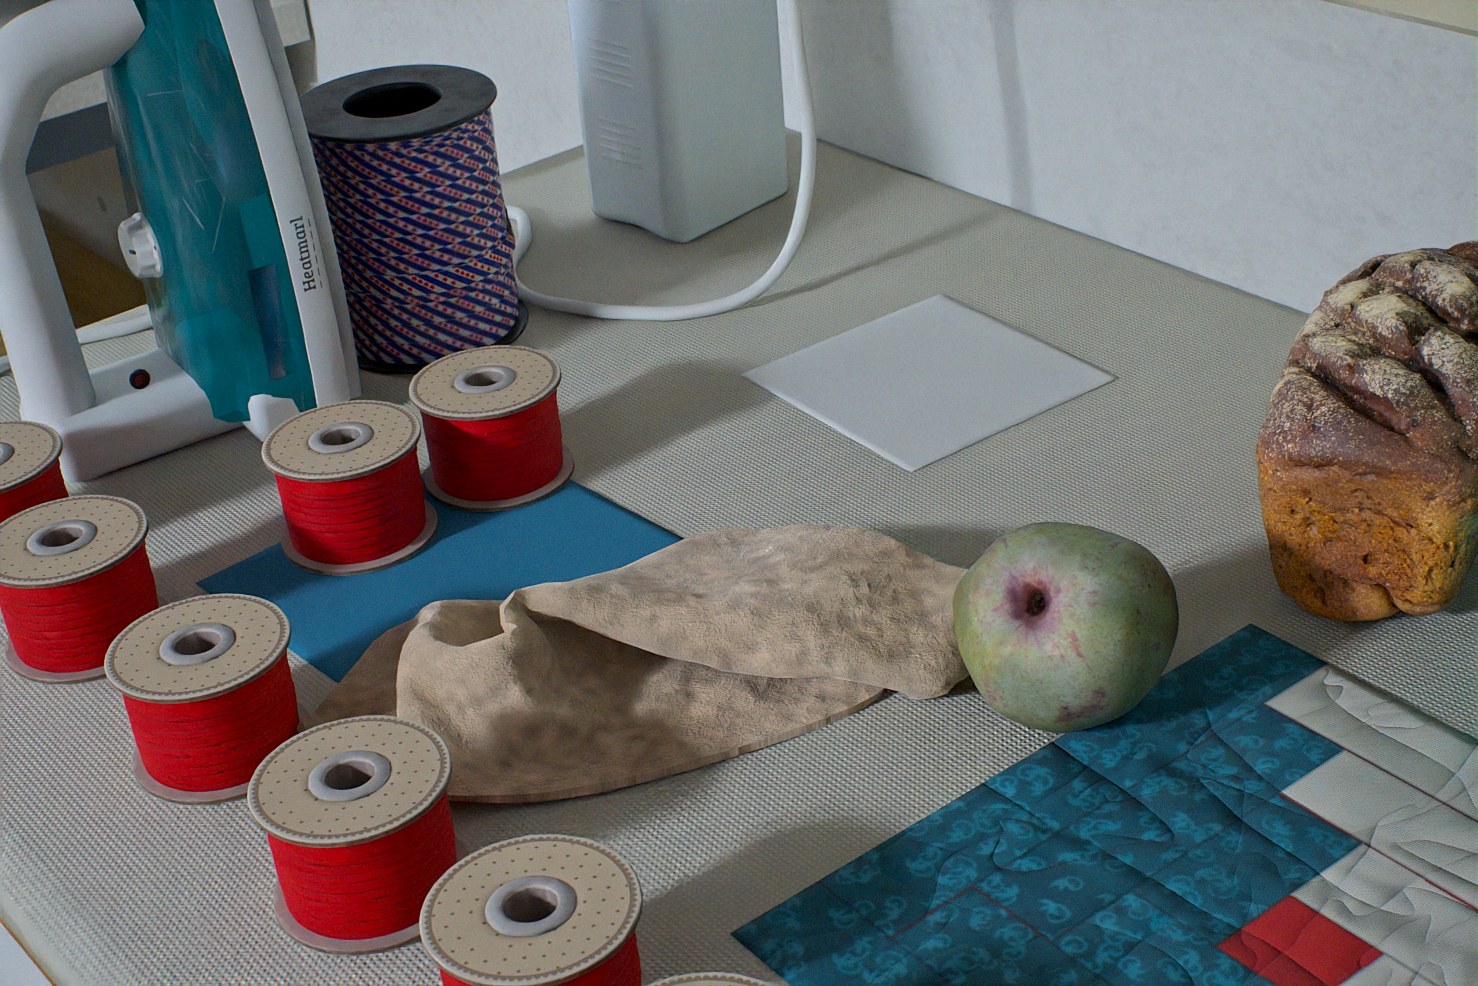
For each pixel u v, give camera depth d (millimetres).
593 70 1081
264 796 657
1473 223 904
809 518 860
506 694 726
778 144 1126
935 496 867
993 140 1114
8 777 751
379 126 947
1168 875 661
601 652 764
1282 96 957
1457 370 724
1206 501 848
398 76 1003
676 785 719
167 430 937
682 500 879
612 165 1102
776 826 697
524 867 619
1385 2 848
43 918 691
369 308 986
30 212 884
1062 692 691
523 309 1042
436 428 873
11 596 785
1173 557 815
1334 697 732
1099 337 976
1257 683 742
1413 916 638
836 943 646
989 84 1100
